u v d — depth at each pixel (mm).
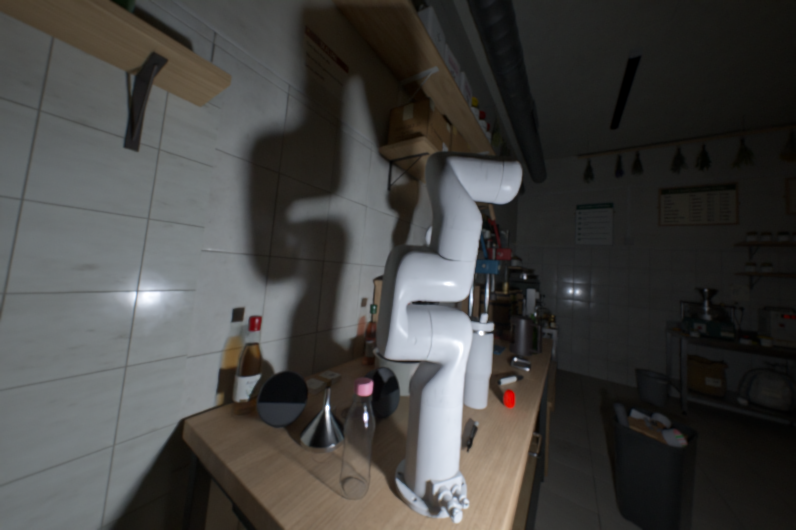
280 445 524
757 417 2721
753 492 1667
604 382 3361
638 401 2876
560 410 2532
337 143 964
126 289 510
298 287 840
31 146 417
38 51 420
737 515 1482
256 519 397
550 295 3898
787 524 1449
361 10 948
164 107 551
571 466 1770
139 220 523
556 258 3905
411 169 1330
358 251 1075
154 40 422
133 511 527
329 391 562
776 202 2812
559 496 1514
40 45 421
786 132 2824
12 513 411
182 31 576
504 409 739
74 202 454
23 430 417
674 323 3131
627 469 1396
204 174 614
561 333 3771
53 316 439
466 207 409
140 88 516
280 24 766
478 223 421
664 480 1275
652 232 3340
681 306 2945
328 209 936
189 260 594
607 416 2489
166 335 563
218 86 522
